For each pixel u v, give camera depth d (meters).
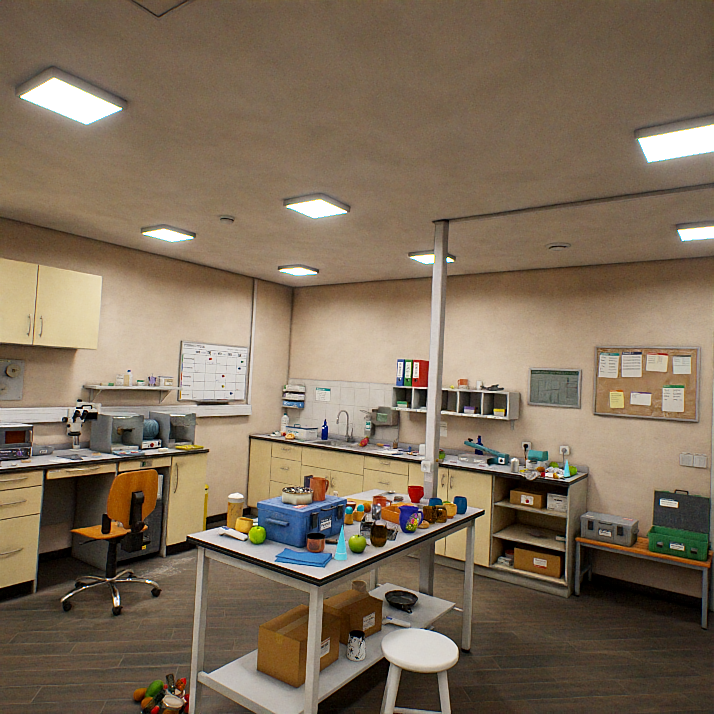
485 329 5.358
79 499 4.631
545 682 3.035
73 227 4.404
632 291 4.621
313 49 1.834
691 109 2.099
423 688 2.916
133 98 2.232
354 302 6.299
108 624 3.457
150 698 2.610
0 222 4.188
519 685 2.992
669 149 2.372
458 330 5.524
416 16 1.642
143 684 2.824
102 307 4.857
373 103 2.175
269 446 6.128
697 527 4.153
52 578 4.148
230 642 3.306
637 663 3.298
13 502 3.702
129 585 4.088
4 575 3.692
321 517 2.579
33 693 2.701
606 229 3.726
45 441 4.483
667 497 4.324
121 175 3.143
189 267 5.598
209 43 1.830
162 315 5.352
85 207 3.823
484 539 4.626
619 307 4.671
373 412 5.902
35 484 3.843
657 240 3.933
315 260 5.205
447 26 1.681
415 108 2.198
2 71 2.074
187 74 2.029
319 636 2.161
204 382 5.761
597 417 4.719
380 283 6.107
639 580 4.459
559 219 3.556
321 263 5.331
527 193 3.105
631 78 1.911
